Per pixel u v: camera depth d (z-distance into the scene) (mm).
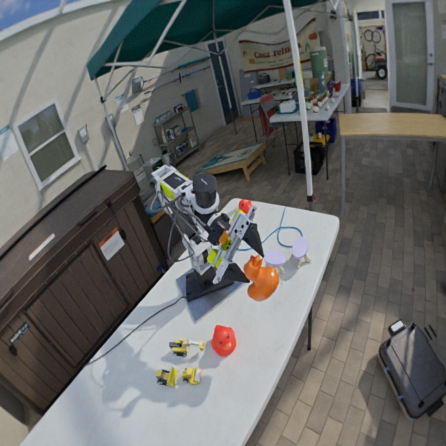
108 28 3299
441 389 678
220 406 552
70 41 2833
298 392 1128
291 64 3605
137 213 1893
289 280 801
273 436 998
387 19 2716
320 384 1114
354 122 1811
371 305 1327
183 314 838
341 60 3768
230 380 602
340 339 1259
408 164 2316
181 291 919
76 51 2966
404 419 775
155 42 3292
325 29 4038
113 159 3973
